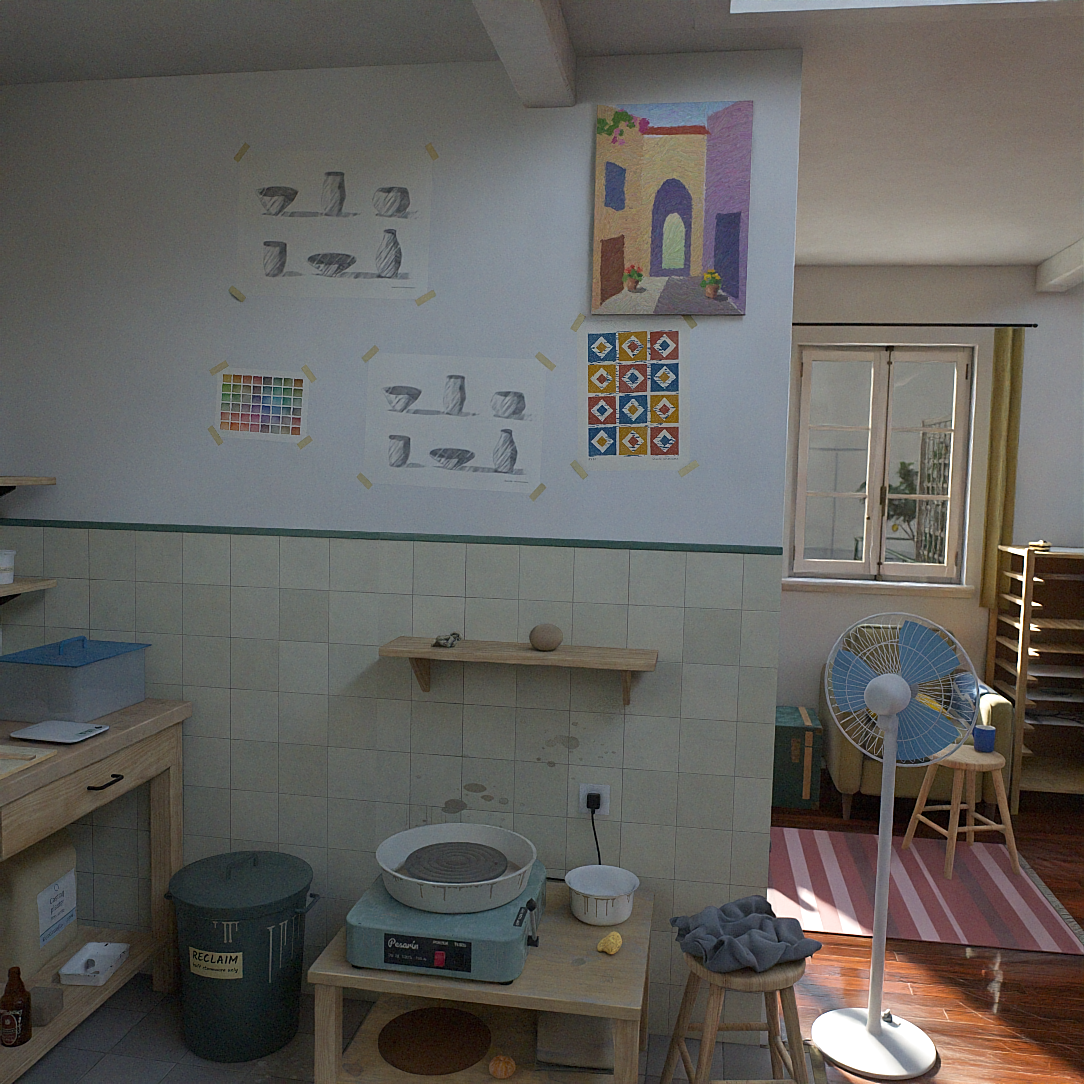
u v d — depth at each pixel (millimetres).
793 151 2511
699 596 2621
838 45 2469
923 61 2548
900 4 2221
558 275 2630
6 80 2823
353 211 2708
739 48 2505
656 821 2683
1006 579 4973
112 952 2754
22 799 2165
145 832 2938
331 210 2718
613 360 2621
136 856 2949
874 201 3871
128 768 2574
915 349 5157
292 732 2838
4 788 2084
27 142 2854
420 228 2681
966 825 4161
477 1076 2293
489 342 2673
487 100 2628
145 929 2961
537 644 2570
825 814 4543
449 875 2329
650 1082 2508
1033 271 4944
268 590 2819
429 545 2732
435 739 2769
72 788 2341
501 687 2727
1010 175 3483
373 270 2711
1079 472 4975
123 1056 2553
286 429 2784
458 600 2730
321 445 2771
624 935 2418
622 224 2573
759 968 2199
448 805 2775
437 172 2664
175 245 2801
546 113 2606
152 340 2833
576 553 2667
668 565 2629
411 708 2774
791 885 3730
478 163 2644
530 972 2228
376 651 2779
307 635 2810
